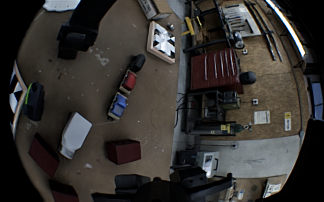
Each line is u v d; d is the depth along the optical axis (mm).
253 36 2066
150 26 457
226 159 1900
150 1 394
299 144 1060
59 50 188
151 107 443
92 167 250
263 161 1472
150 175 401
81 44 158
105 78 313
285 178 1016
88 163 244
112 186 281
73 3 188
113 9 322
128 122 362
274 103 1609
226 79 1794
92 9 109
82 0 85
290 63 1443
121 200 102
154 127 445
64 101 218
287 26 1058
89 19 123
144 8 424
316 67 883
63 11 174
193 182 121
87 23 128
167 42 497
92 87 281
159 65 496
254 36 2049
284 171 1109
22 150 80
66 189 151
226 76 1804
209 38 2525
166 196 71
